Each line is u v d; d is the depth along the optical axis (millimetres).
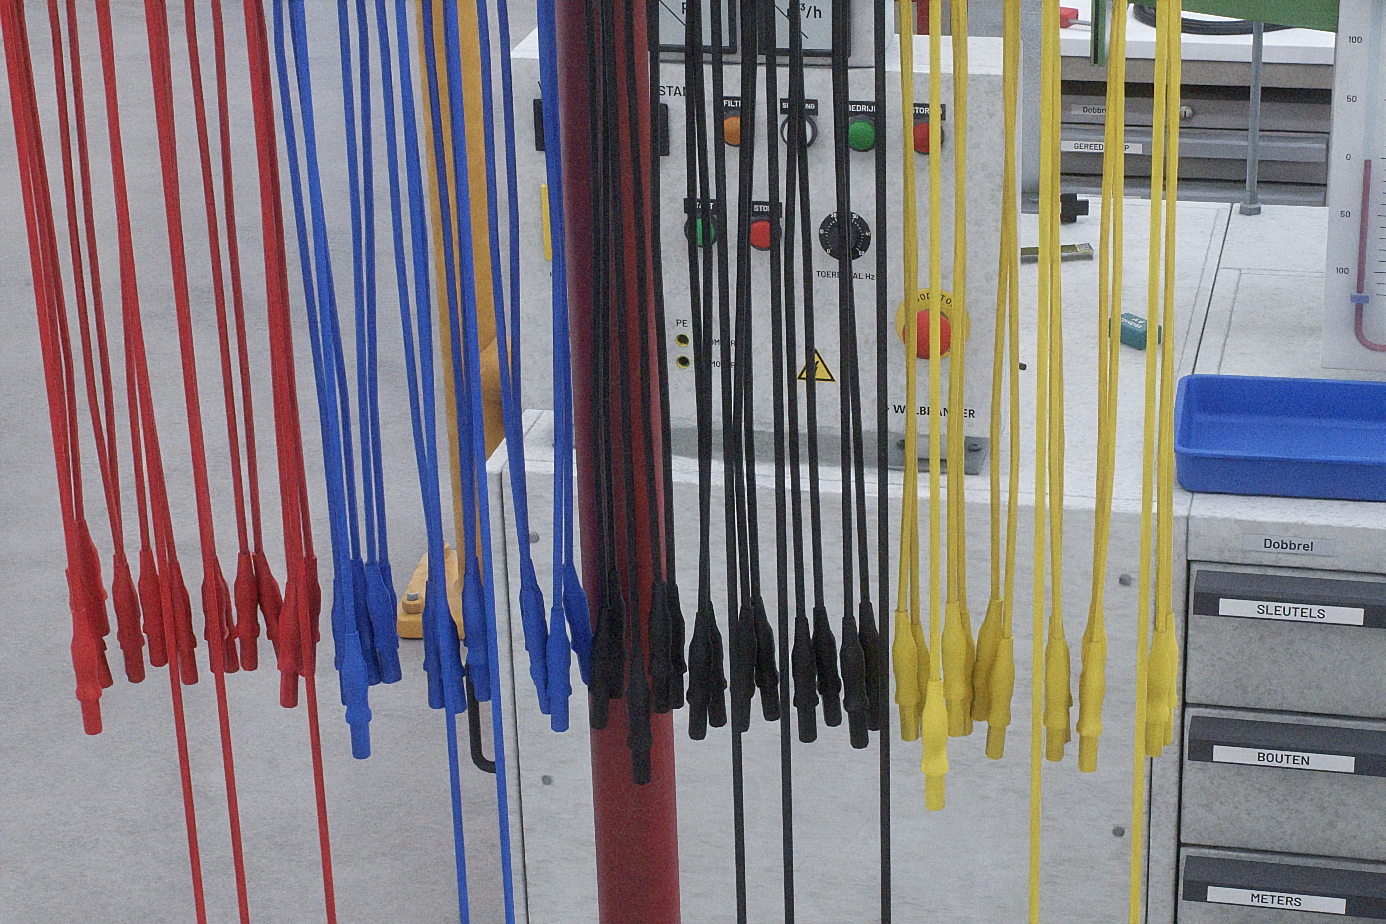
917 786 2536
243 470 4729
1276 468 2392
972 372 2417
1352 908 2451
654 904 1352
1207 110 4117
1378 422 2522
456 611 4167
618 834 1338
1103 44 2503
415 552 4428
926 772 1196
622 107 1208
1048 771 2502
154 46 1154
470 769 3821
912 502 1208
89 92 6726
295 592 1280
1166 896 2522
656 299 1200
